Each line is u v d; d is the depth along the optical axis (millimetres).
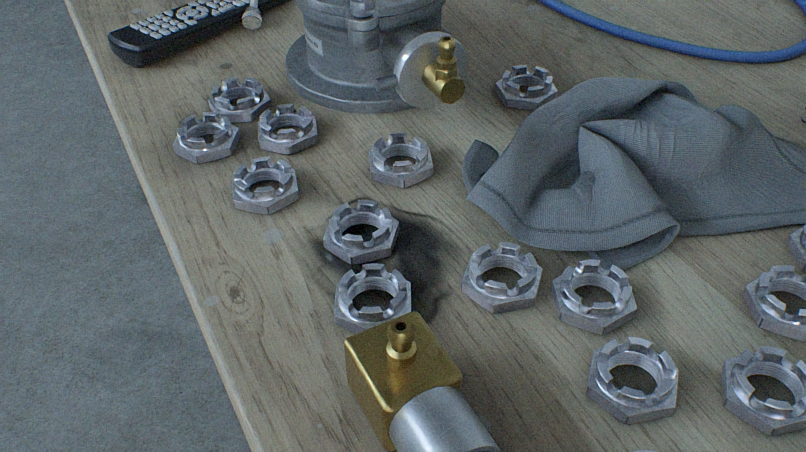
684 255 497
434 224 524
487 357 436
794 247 492
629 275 484
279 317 462
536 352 438
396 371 378
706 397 413
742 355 411
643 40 704
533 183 528
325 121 623
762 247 501
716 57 680
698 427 399
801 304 463
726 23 739
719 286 475
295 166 577
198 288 482
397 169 549
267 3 768
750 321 453
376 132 609
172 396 1522
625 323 454
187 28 706
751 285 463
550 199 511
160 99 653
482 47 712
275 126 612
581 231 494
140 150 597
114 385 1545
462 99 644
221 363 439
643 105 575
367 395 383
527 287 458
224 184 562
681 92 565
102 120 2282
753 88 649
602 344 442
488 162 554
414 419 360
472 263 468
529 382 423
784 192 539
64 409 1503
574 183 548
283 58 703
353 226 523
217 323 460
